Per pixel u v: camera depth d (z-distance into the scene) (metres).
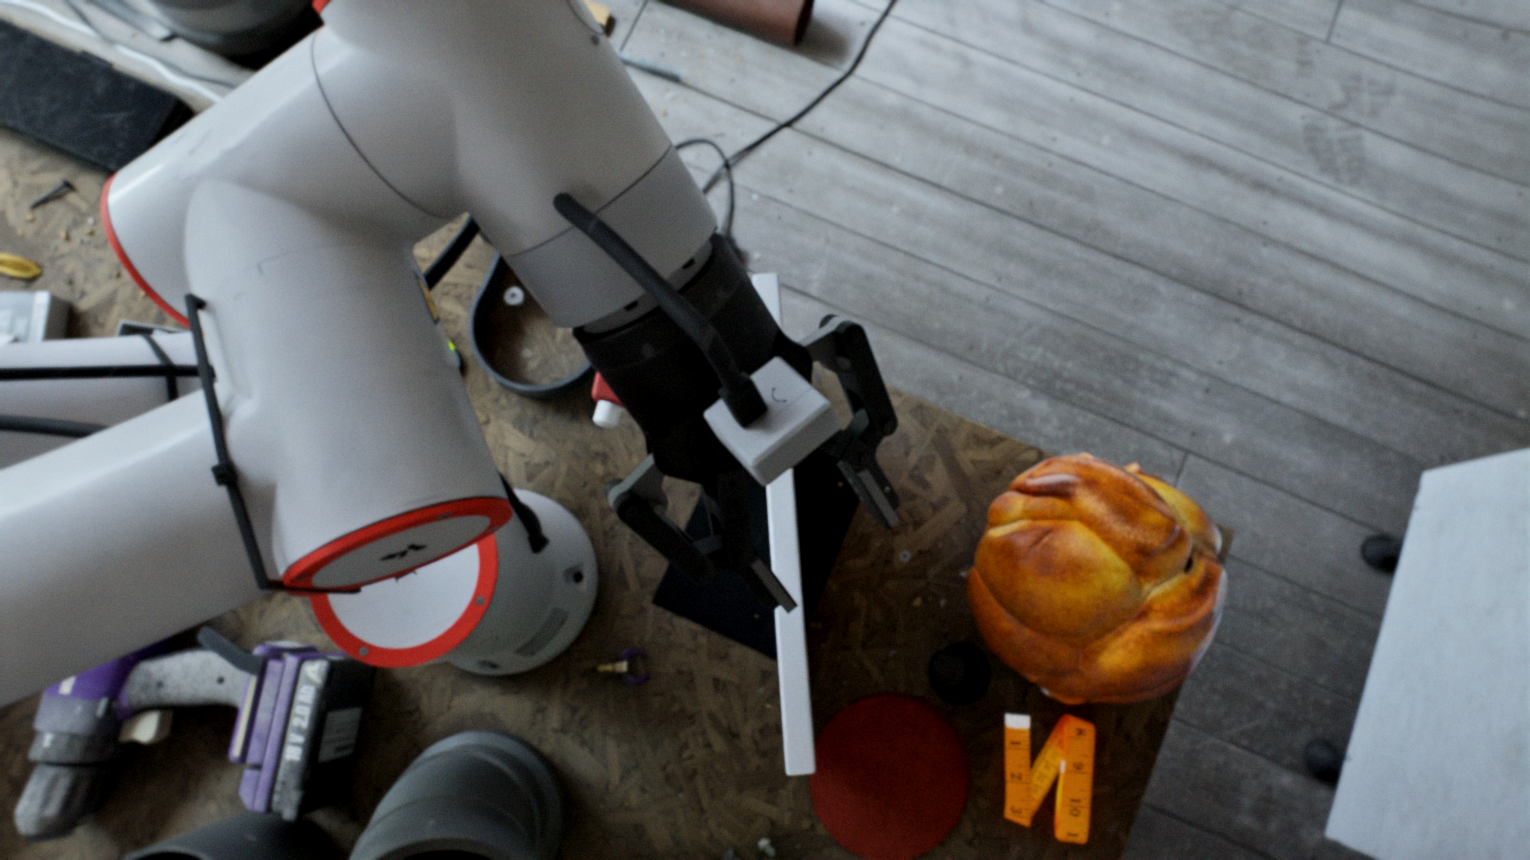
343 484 0.295
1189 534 0.639
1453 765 1.118
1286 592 1.513
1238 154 1.669
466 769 0.651
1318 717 1.472
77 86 0.834
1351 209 1.647
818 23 1.728
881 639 0.758
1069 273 1.626
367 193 0.320
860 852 0.722
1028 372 1.591
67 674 0.320
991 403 1.580
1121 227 1.642
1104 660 0.625
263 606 0.766
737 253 1.638
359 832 0.730
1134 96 1.693
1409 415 1.571
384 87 0.303
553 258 0.334
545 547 0.685
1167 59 1.708
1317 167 1.663
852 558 0.771
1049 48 1.714
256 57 1.724
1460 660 1.171
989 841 0.726
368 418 0.303
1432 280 1.620
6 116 0.827
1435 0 1.730
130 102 0.831
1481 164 1.662
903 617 0.761
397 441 0.304
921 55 1.713
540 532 0.652
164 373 0.510
